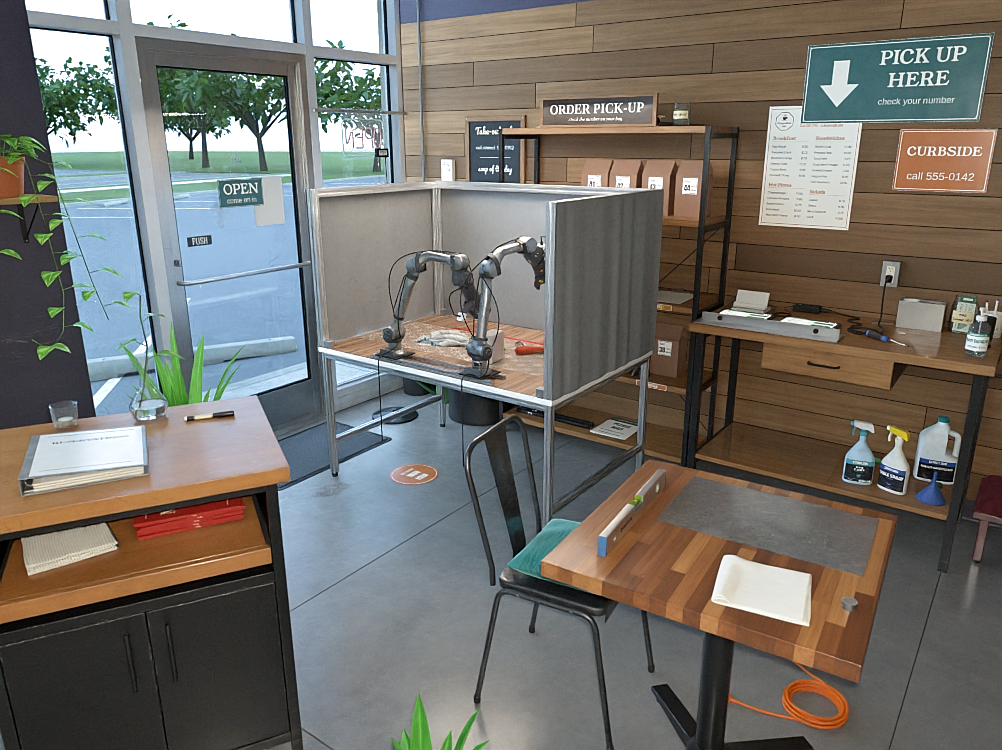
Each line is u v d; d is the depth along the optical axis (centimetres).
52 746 184.5
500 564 312.5
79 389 339.8
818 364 311.8
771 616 156.1
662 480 211.9
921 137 322.9
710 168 364.1
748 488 213.7
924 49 314.6
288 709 210.1
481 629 271.1
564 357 297.2
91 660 182.9
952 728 225.0
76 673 182.2
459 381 322.9
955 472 325.6
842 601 159.0
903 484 316.0
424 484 385.4
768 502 205.1
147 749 195.3
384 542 329.9
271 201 426.5
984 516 304.0
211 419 219.8
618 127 364.2
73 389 337.7
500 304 418.1
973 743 219.4
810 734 222.9
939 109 316.5
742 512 199.6
